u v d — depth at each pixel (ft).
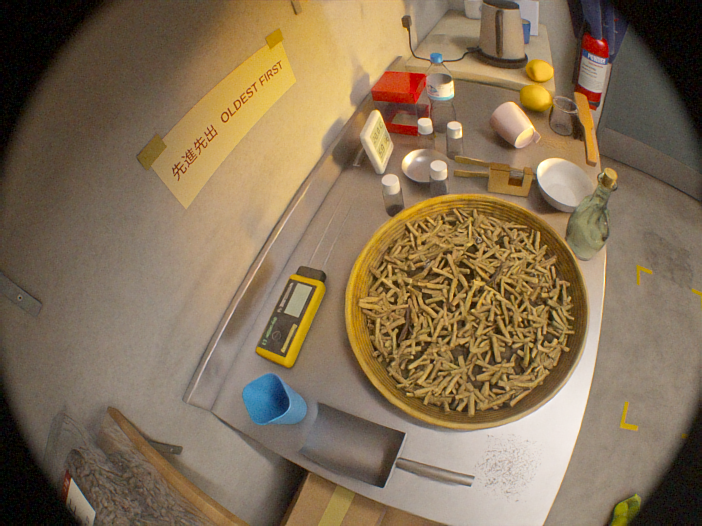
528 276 1.646
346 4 1.816
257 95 1.489
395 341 1.666
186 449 1.634
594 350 1.419
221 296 1.707
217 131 1.351
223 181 1.497
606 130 4.831
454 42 3.143
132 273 1.151
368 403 1.586
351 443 1.498
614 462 2.915
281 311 1.827
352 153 2.471
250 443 2.308
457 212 1.929
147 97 0.956
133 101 0.907
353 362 1.708
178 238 1.343
